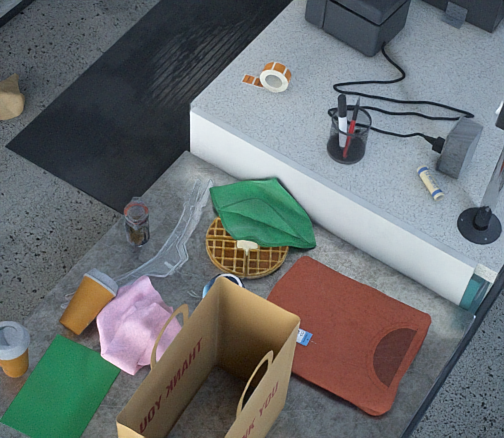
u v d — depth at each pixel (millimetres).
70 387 1872
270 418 1795
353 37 2222
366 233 2043
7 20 3517
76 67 3409
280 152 2061
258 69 2201
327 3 2208
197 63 3434
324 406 1877
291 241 2072
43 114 3272
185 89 3360
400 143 2091
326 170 2039
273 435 1838
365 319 1970
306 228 2110
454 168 2017
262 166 2100
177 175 2190
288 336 1678
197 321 1655
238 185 2167
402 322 1968
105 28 3529
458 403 2725
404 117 2136
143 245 2075
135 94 3335
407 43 2272
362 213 2003
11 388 1869
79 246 2973
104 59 3431
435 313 2010
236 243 2069
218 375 1905
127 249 2067
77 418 1835
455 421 2692
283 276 2025
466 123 1983
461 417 2700
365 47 2217
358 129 1964
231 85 2168
